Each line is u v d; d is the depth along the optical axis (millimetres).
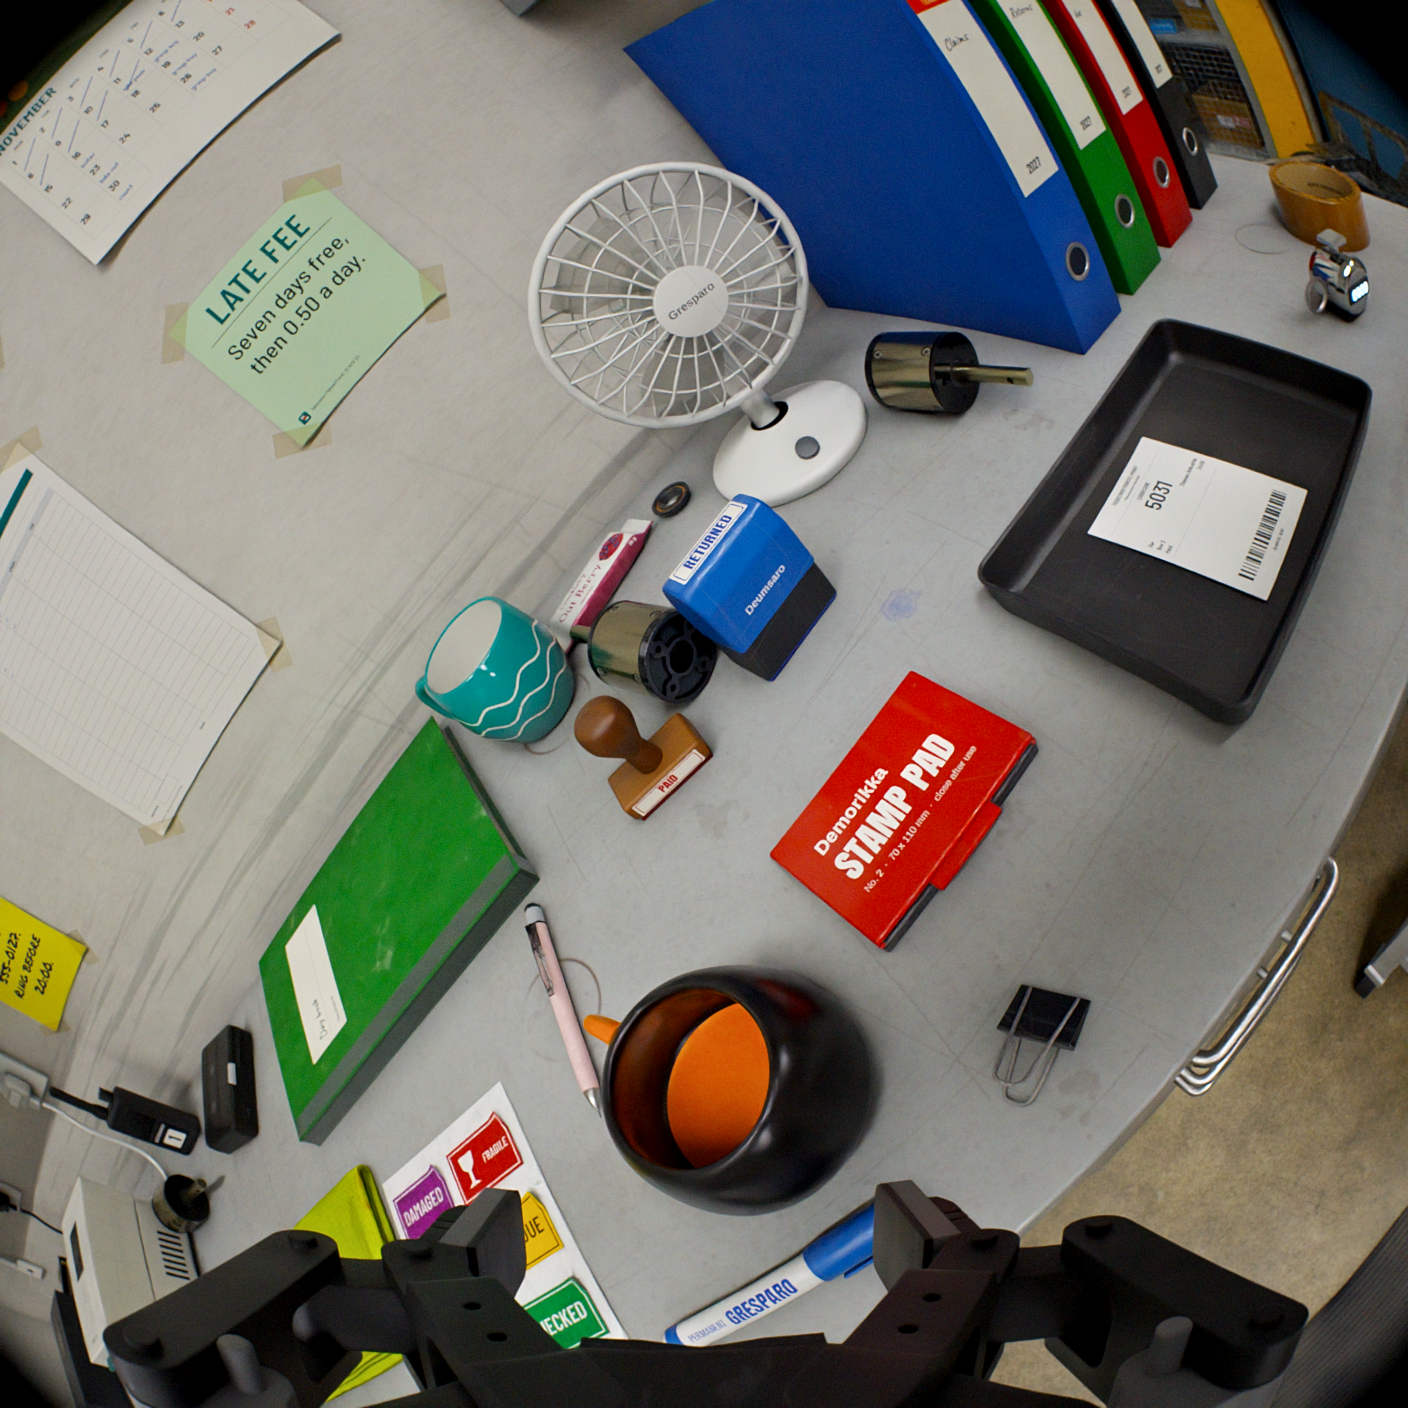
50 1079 556
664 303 424
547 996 441
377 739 638
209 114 305
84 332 345
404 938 514
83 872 519
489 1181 391
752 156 489
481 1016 464
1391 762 763
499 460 583
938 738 358
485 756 594
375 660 606
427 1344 70
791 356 632
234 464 469
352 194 412
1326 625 273
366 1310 84
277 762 595
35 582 404
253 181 363
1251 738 279
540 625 541
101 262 324
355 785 646
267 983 608
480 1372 52
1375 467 276
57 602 423
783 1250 289
